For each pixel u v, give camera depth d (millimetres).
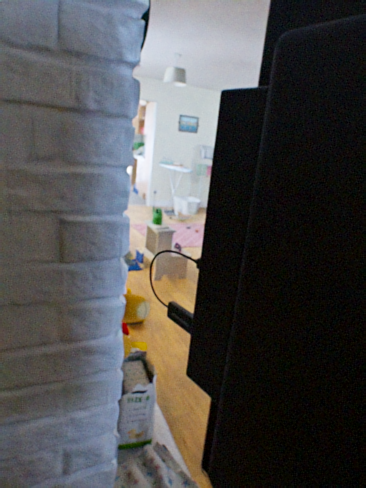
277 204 300
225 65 4564
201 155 6642
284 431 314
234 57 4118
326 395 277
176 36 3557
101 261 557
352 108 242
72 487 651
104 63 476
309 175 273
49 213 503
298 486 307
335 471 277
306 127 272
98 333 586
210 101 6657
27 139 459
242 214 347
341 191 254
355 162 244
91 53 458
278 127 292
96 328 582
